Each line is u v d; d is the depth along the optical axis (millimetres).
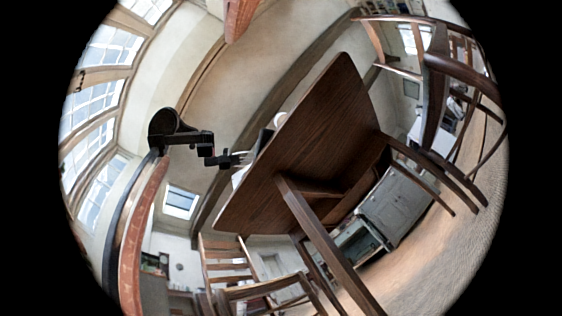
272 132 392
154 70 941
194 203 2774
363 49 2341
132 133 1118
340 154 559
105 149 700
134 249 439
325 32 1784
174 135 477
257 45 1663
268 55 1822
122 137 1027
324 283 458
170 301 932
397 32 1473
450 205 408
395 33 1547
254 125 2149
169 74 1085
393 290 299
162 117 403
